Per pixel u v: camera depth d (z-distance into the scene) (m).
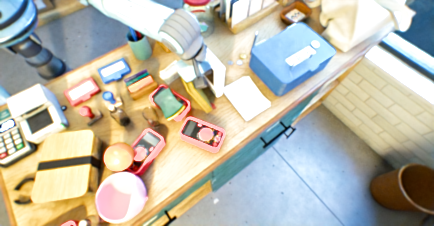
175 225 1.358
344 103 1.565
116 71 0.769
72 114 0.710
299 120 1.602
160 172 0.626
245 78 0.765
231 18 0.862
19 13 0.827
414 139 1.286
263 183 1.475
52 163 0.563
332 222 1.368
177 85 0.762
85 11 2.253
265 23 0.903
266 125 0.693
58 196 0.528
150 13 0.454
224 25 0.897
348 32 0.798
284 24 0.901
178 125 0.693
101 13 2.241
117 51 0.833
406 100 1.197
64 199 0.563
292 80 0.661
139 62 0.808
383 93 1.281
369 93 1.356
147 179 0.617
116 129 0.686
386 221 1.372
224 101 0.733
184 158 0.645
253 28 0.890
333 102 1.648
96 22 2.180
